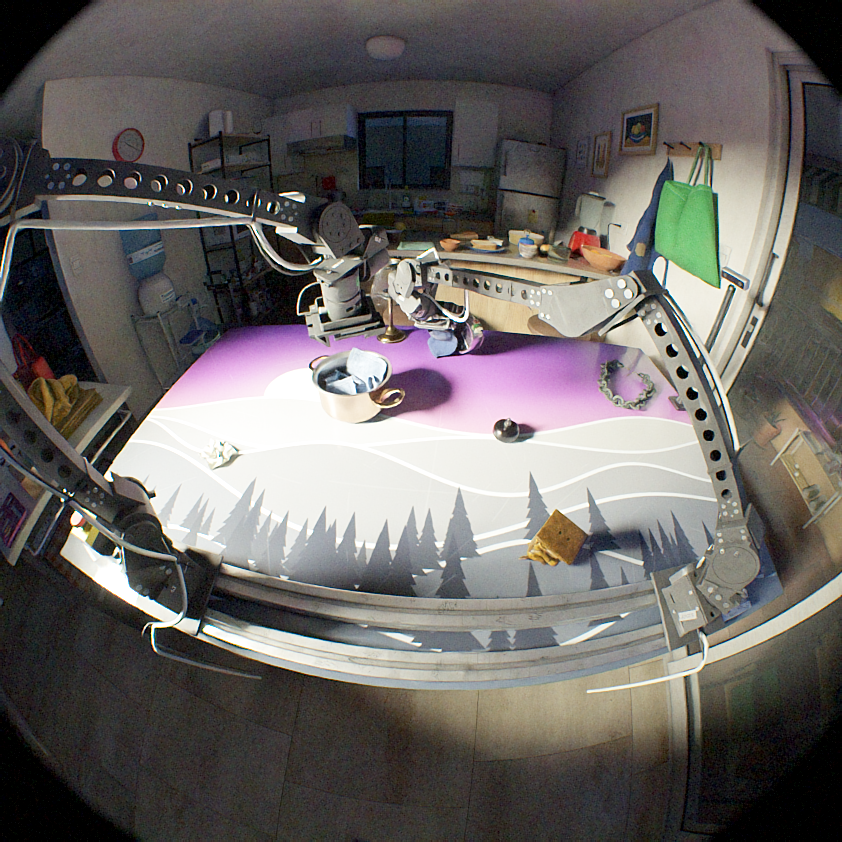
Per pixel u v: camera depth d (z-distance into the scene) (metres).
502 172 2.188
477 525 0.511
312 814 0.358
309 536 0.483
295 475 0.579
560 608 0.363
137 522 0.244
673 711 0.540
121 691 0.498
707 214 0.641
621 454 0.631
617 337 1.548
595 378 0.860
